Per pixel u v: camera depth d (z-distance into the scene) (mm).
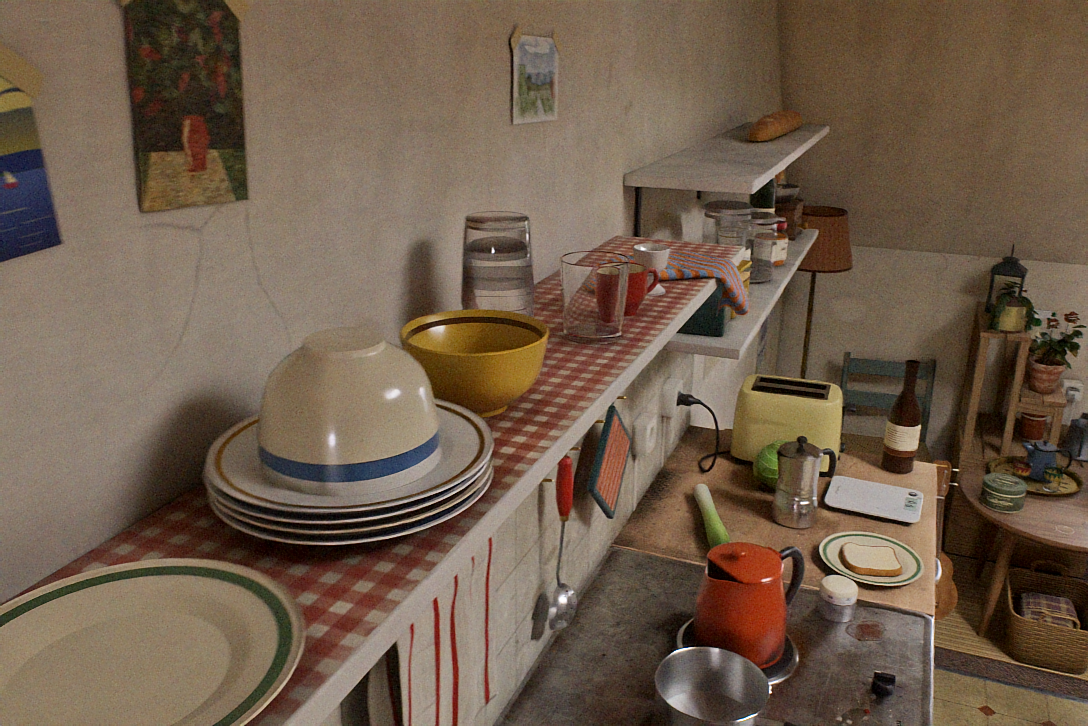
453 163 1008
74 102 552
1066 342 3186
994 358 3662
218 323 694
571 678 1429
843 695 1396
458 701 1037
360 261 863
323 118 781
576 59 1309
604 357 977
